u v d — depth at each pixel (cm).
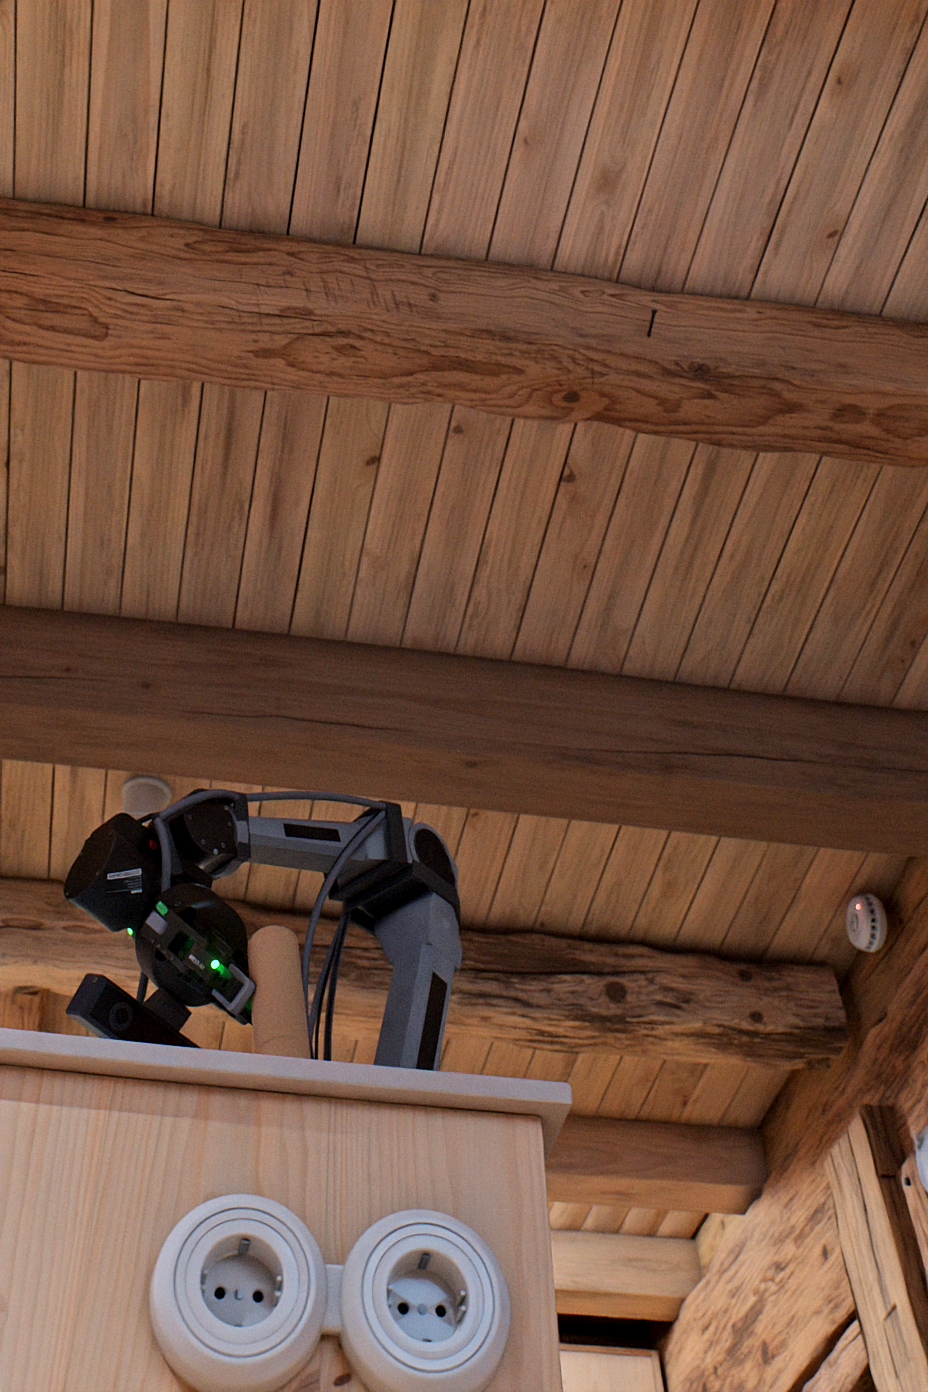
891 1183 246.2
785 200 195.3
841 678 244.6
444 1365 65.3
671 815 233.6
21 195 196.5
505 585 234.6
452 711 232.6
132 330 185.0
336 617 239.0
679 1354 339.1
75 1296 67.1
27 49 184.9
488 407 192.0
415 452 220.0
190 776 230.2
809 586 233.6
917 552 229.1
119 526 228.9
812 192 194.6
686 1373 333.0
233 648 236.8
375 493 224.5
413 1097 77.3
